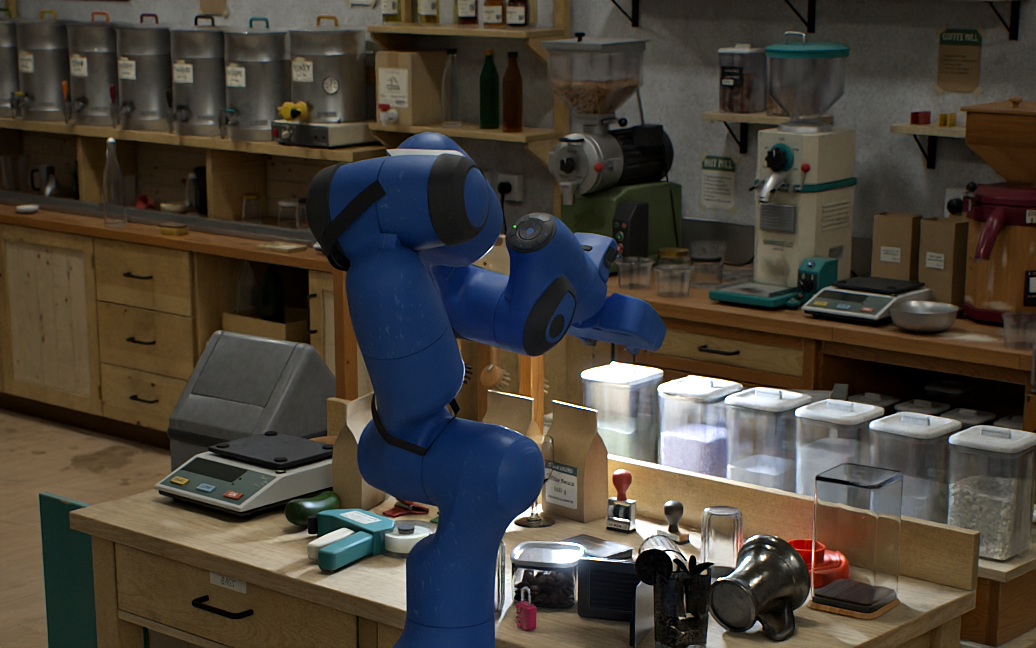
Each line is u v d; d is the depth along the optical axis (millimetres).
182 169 8040
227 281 7335
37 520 6734
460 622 2524
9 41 8267
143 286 7404
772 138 5647
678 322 5724
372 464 2533
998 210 5238
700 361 5701
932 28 5759
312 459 3640
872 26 5886
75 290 7695
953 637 3159
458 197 2326
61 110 8143
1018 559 3201
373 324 2354
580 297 2780
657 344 2858
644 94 6479
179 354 7342
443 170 2332
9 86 8310
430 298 2362
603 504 3526
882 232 5682
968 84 5717
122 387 7607
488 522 2469
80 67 7888
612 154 6070
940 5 5729
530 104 6802
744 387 5073
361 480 3558
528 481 2441
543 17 6692
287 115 7063
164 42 7667
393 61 6868
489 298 2723
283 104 7331
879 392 5696
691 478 3453
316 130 7062
